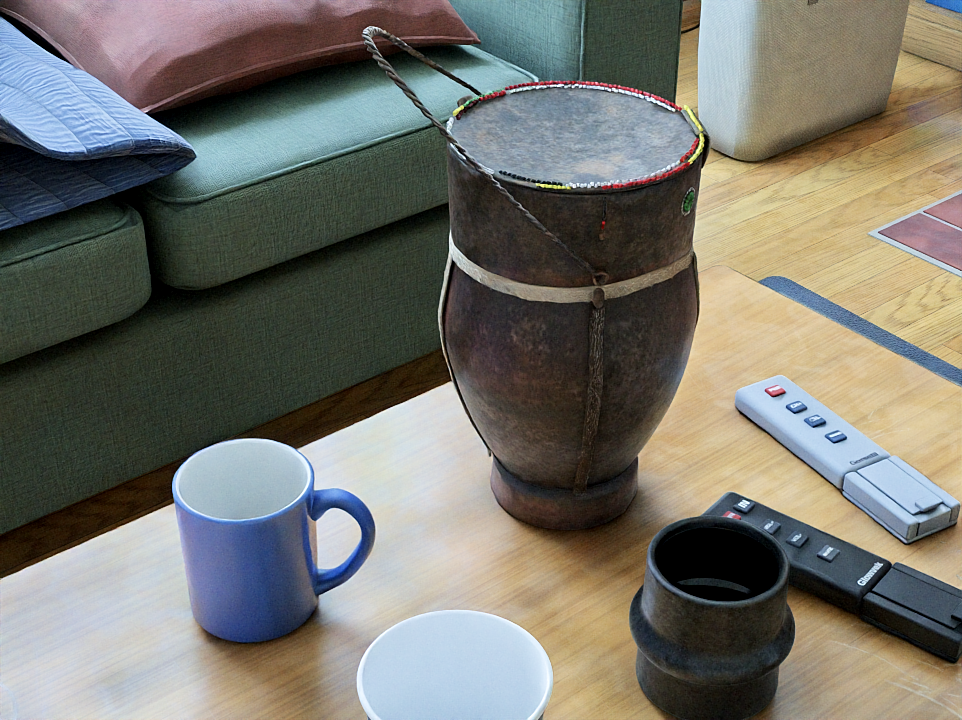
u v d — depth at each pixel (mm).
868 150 2536
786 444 1099
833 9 2438
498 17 1769
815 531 998
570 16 1678
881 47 2559
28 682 909
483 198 892
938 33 2826
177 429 1579
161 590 977
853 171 2470
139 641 938
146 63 1527
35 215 1366
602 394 934
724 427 1127
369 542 931
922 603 939
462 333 951
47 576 989
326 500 917
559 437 958
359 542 938
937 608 936
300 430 1871
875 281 2174
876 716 886
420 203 1620
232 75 1561
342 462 1091
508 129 943
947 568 995
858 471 1052
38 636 942
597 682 909
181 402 1567
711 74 2458
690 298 957
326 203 1539
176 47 1542
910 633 932
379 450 1103
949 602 940
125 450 1548
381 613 959
